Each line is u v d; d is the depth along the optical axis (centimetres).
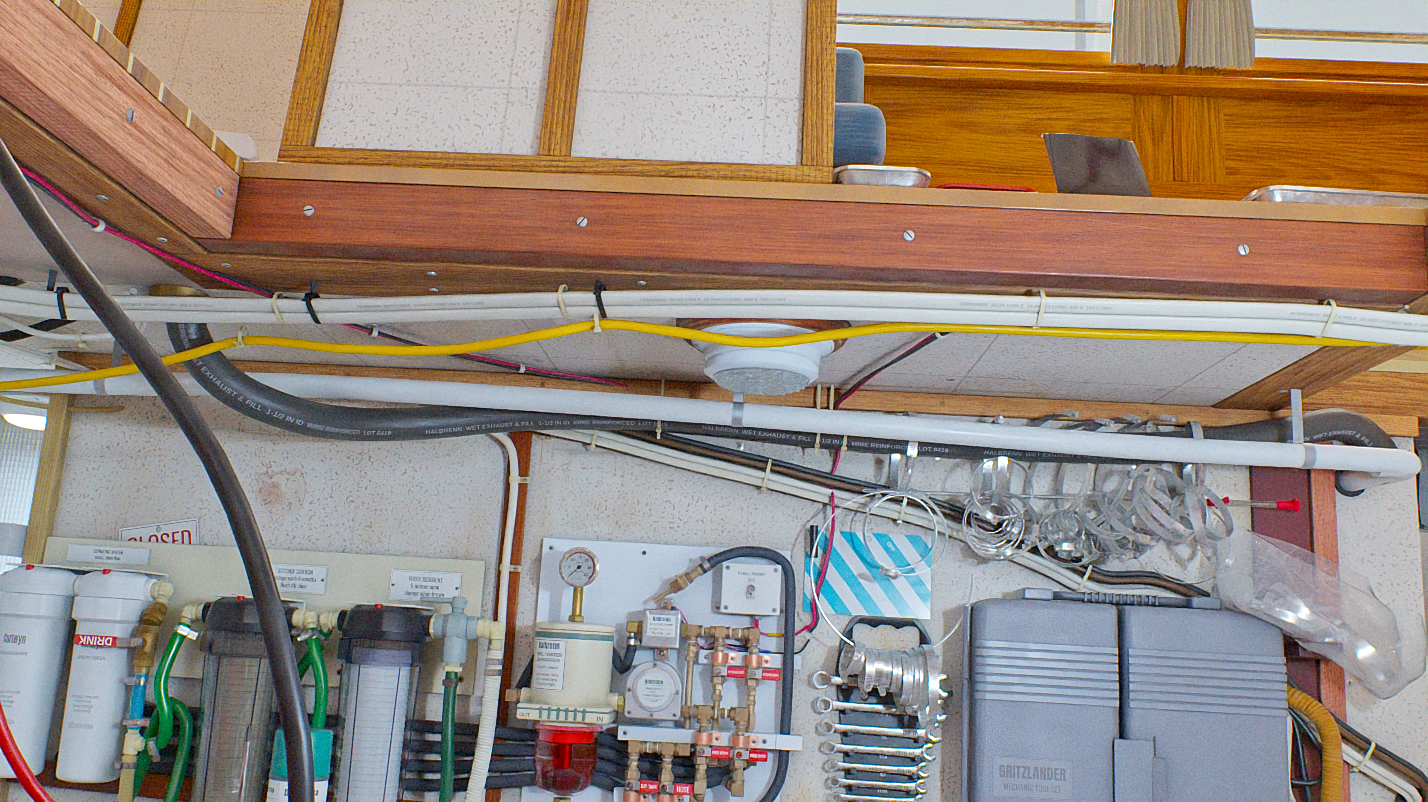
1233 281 121.9
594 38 140.5
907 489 179.2
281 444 183.9
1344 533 175.6
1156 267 122.5
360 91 138.8
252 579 68.1
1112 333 128.3
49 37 93.1
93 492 183.4
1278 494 176.0
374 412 166.9
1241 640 159.4
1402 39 316.7
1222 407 177.4
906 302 124.6
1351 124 252.1
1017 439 160.4
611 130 136.0
